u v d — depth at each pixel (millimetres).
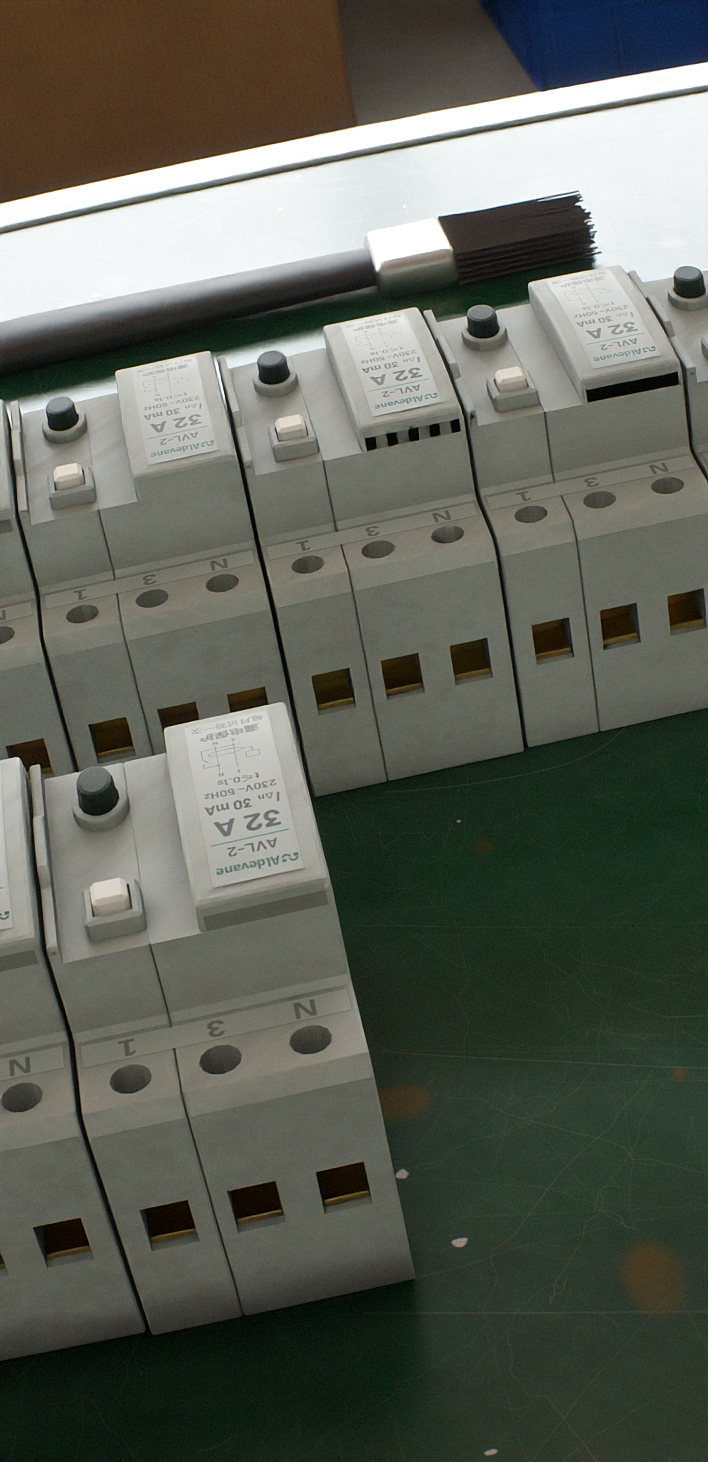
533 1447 342
